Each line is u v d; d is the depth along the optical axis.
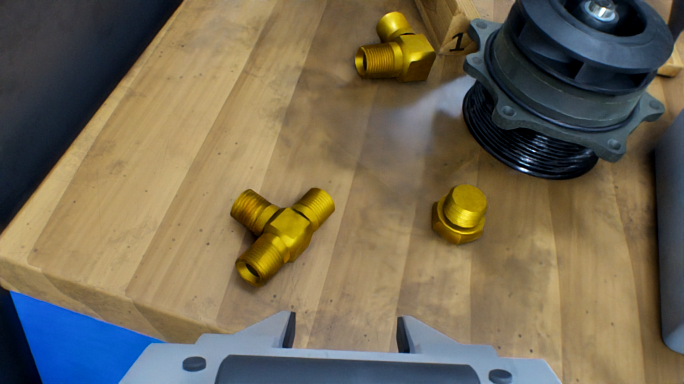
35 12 0.360
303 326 0.360
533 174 0.474
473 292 0.399
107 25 0.453
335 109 0.478
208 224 0.390
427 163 0.462
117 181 0.396
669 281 0.419
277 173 0.427
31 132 0.398
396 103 0.497
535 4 0.422
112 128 0.422
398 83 0.512
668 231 0.445
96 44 0.445
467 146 0.482
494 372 0.167
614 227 0.460
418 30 0.564
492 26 0.495
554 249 0.435
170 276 0.363
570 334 0.394
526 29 0.421
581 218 0.459
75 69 0.427
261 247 0.362
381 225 0.418
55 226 0.368
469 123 0.494
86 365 0.445
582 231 0.451
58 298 0.369
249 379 0.135
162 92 0.452
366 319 0.371
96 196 0.386
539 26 0.410
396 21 0.519
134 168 0.405
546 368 0.175
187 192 0.402
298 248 0.374
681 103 0.577
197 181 0.409
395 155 0.461
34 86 0.384
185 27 0.502
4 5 0.330
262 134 0.447
